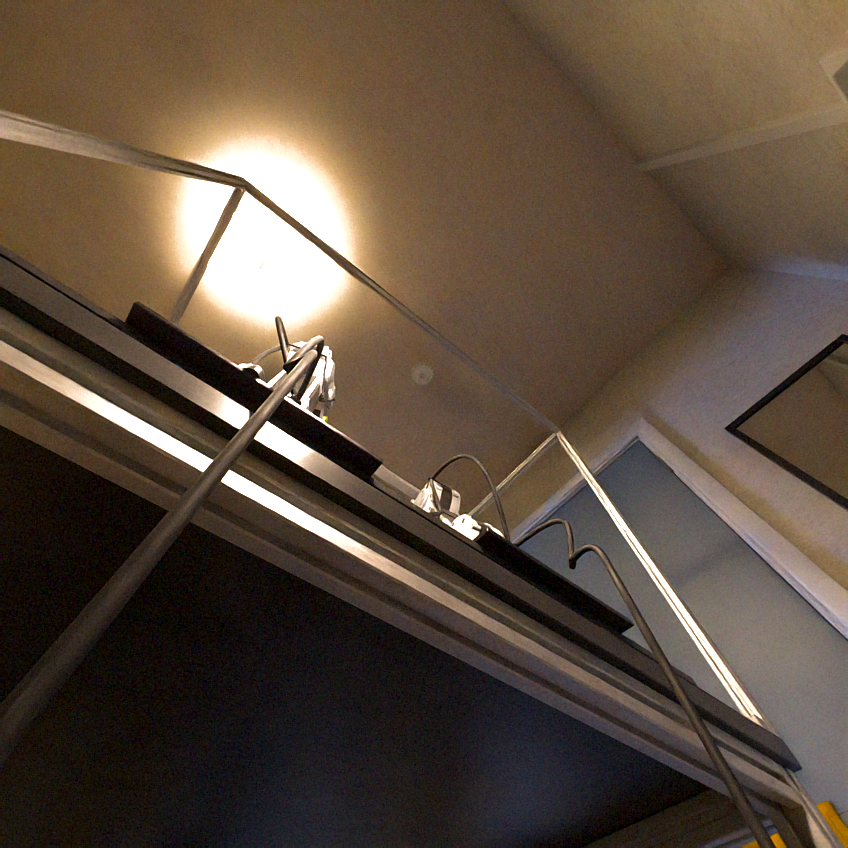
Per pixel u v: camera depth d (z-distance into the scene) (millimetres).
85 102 1562
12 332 225
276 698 405
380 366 2044
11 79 1529
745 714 527
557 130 1611
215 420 267
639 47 1151
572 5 1205
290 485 278
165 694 401
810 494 1072
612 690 350
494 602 333
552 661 324
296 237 1777
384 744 444
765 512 1136
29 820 519
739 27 894
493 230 1770
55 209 1723
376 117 1589
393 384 2087
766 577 1048
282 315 1927
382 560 282
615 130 1595
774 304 1514
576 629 369
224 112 1578
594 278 1862
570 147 1637
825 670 867
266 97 1558
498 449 2264
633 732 368
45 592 336
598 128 1609
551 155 1648
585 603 434
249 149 1633
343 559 268
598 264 1835
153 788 484
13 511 299
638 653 416
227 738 437
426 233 1774
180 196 1705
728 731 437
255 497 250
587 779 481
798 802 425
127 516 302
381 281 1862
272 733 433
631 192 1709
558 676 325
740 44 925
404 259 1820
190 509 134
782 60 886
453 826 534
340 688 398
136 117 1584
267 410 205
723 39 945
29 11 1445
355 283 1865
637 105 1370
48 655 87
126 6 1441
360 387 2094
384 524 307
